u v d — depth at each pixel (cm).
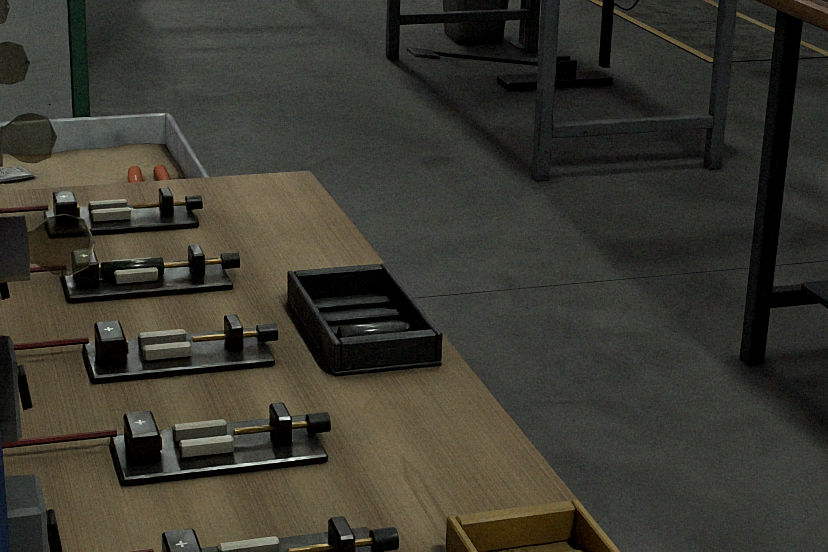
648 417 357.2
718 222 481.5
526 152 543.5
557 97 611.6
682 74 650.6
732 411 361.1
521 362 383.1
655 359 386.7
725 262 449.9
